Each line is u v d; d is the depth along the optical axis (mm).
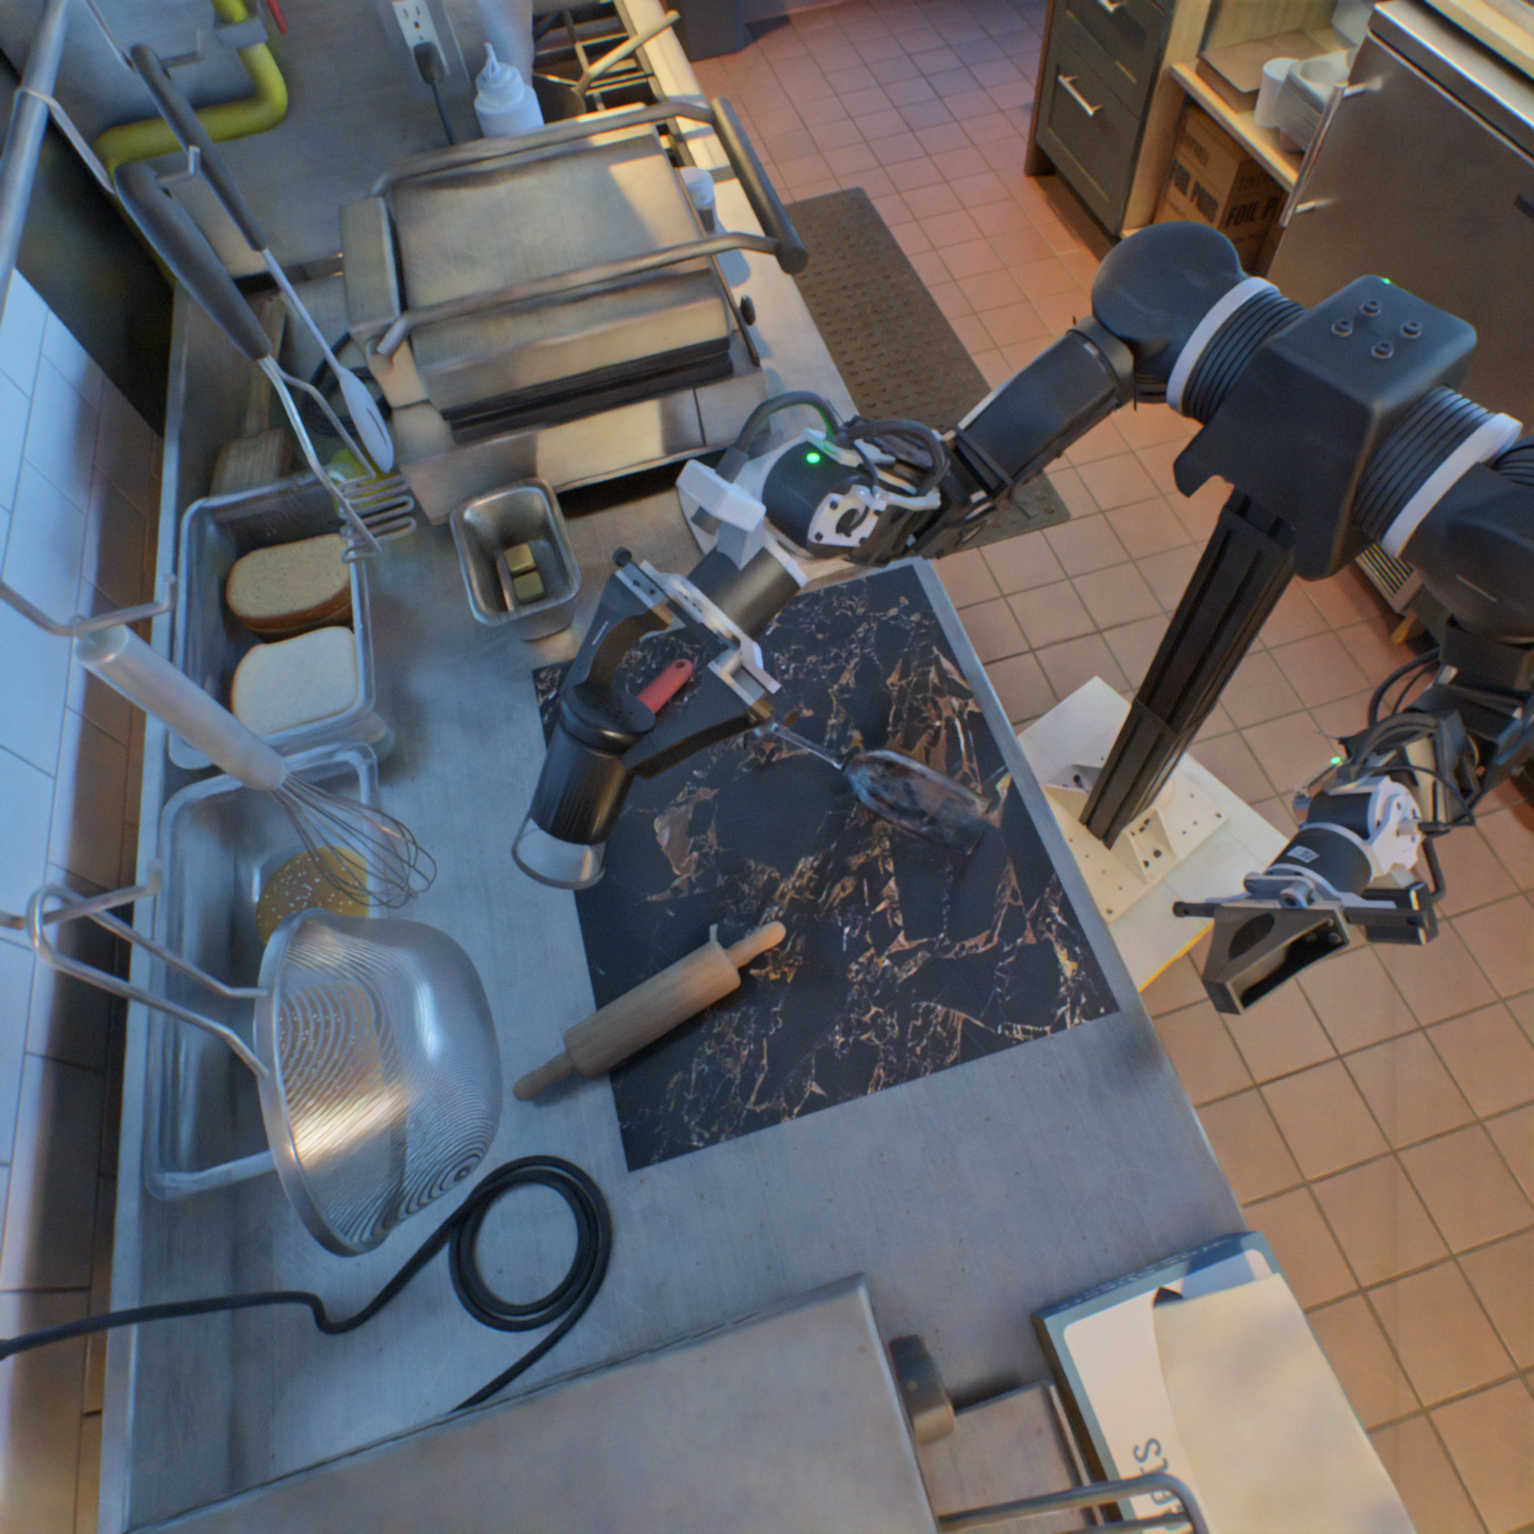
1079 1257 634
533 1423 290
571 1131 693
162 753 759
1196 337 650
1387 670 1903
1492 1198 1436
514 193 952
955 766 820
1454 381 603
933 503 578
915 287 2578
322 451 1068
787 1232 652
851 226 2733
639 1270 646
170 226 493
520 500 938
